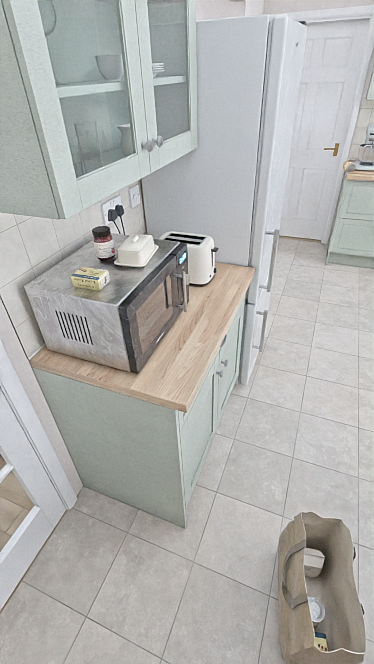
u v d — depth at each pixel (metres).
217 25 1.215
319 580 1.416
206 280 1.560
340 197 3.443
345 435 1.964
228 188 1.536
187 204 1.654
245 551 1.515
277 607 1.355
